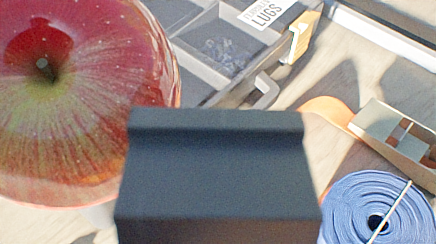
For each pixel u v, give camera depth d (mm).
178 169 56
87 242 361
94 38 129
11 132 124
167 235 52
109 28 130
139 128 60
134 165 56
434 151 407
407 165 389
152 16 146
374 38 513
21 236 363
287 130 60
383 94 467
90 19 129
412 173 391
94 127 125
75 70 129
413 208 328
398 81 479
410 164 386
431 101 462
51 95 129
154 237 52
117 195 52
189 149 59
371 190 338
